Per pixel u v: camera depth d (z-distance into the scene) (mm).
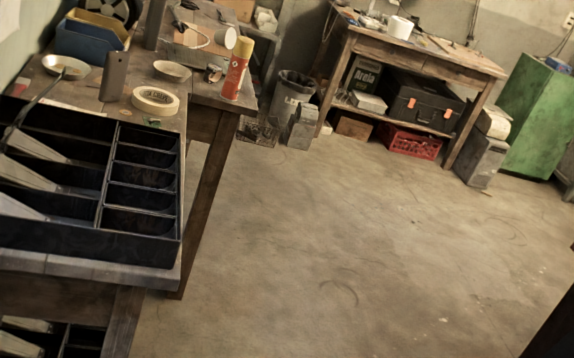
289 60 4014
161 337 1761
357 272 2467
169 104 1286
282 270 2288
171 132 1097
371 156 3741
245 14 3487
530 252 3286
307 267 2368
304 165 3248
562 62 4017
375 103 3733
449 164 3990
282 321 2020
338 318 2145
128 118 1207
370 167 3568
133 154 1023
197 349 1769
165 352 1715
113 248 784
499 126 3773
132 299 868
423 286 2555
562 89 4021
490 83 3703
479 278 2802
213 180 1704
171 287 821
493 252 3115
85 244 771
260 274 2215
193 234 1796
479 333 2385
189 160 2823
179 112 1326
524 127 4136
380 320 2225
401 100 3745
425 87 3861
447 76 3627
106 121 1058
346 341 2046
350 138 3901
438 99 3793
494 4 4074
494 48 4260
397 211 3145
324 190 3056
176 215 872
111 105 1233
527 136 4184
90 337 1209
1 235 737
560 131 4215
